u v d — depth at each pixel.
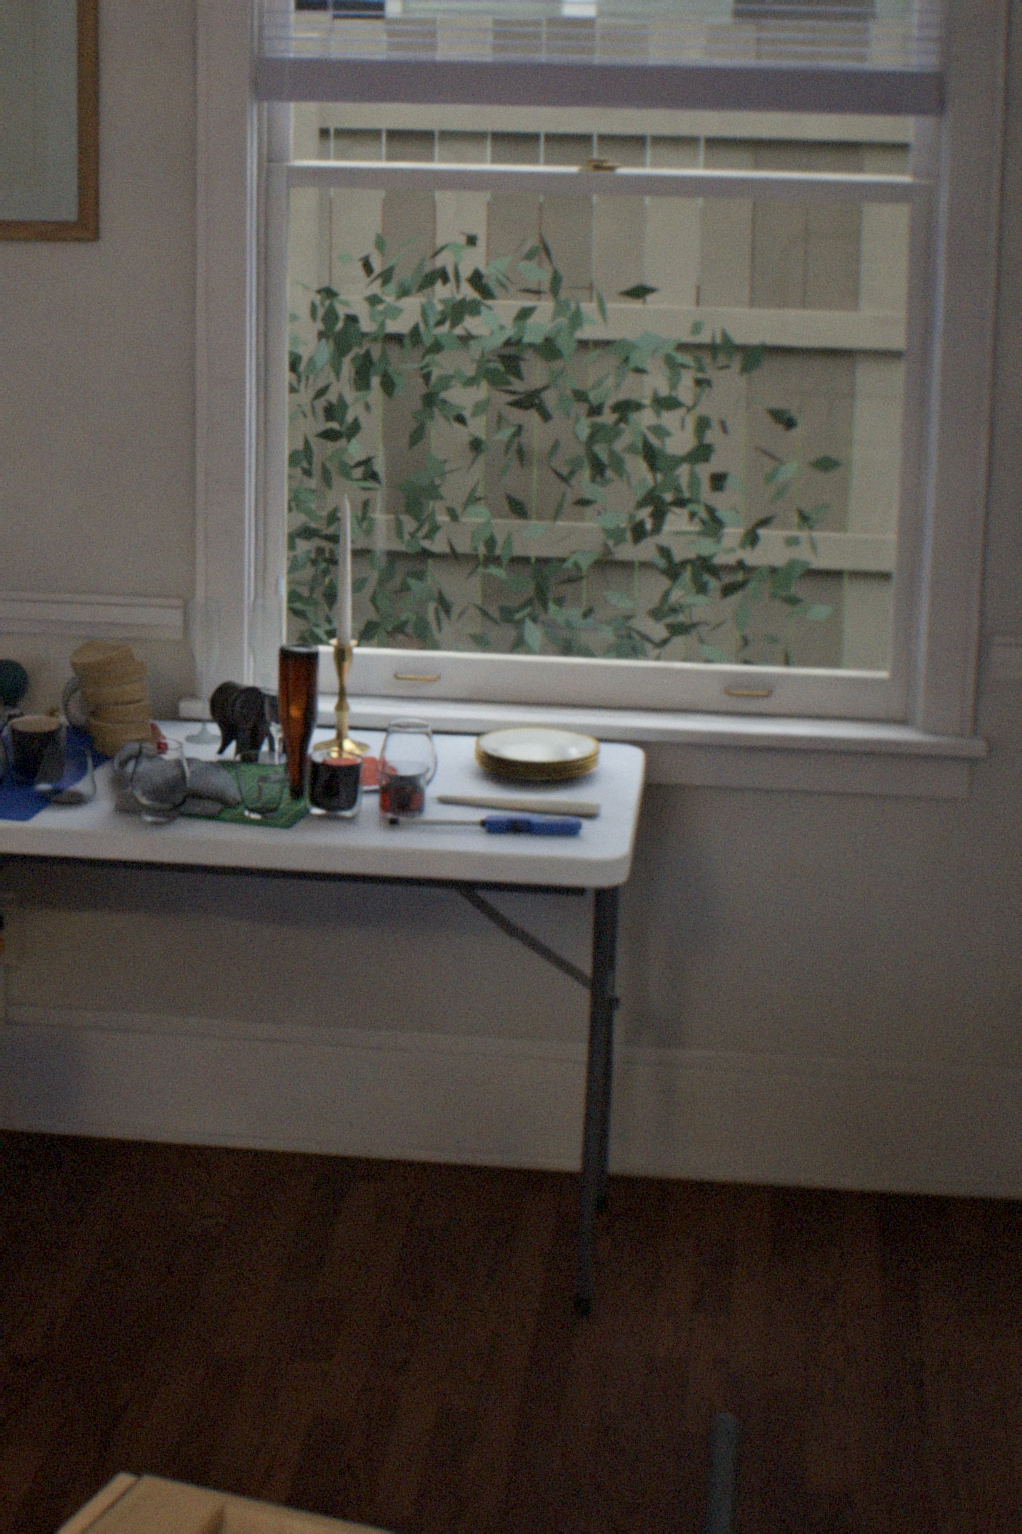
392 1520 4.313
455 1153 5.482
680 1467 4.435
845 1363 4.727
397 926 5.436
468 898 5.014
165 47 5.202
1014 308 4.993
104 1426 4.589
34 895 5.567
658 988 5.358
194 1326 4.899
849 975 5.281
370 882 4.790
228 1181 5.429
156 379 5.325
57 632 5.443
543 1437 4.532
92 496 5.391
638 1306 4.936
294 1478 4.432
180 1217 5.290
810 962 5.291
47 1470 4.464
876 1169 5.328
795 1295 4.957
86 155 5.237
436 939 5.425
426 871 4.710
